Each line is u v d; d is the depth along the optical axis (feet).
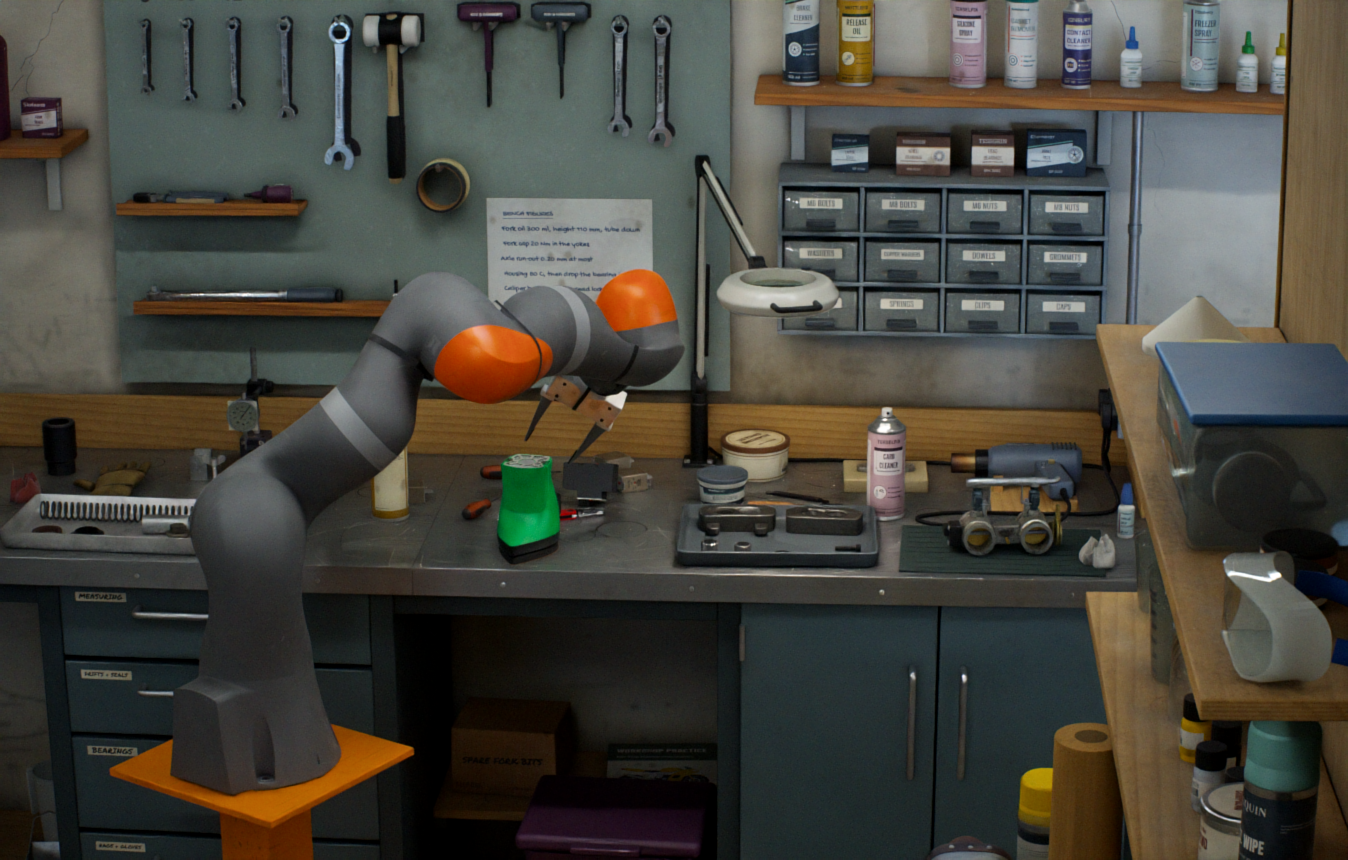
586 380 14.666
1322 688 7.003
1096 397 16.838
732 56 16.414
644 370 14.270
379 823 15.702
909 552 15.314
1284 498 8.079
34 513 15.946
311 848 14.026
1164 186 16.450
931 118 16.435
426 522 15.872
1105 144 16.359
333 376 17.004
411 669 16.011
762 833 15.479
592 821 15.827
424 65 16.431
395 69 16.309
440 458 17.030
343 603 15.344
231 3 16.401
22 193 16.937
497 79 16.425
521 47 16.362
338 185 16.669
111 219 16.946
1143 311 16.670
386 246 16.754
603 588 15.103
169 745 13.993
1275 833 7.737
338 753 13.816
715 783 16.946
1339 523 8.247
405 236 16.729
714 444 16.971
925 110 16.424
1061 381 16.825
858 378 16.907
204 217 16.779
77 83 16.721
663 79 16.252
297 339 16.954
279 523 13.234
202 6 16.418
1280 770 7.686
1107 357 10.039
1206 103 15.638
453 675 17.625
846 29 15.951
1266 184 16.402
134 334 17.016
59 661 15.558
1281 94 15.893
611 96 16.408
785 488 16.446
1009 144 16.105
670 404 16.942
